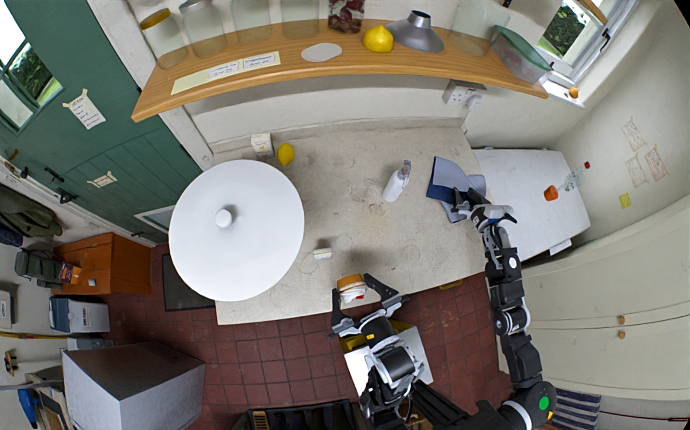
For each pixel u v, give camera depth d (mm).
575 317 678
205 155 736
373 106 701
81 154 496
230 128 672
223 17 332
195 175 862
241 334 1360
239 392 1224
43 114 268
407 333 968
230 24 354
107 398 454
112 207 876
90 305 1110
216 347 1318
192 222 392
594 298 571
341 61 325
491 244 467
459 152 787
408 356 326
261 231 391
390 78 591
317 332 1390
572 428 588
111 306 1323
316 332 1391
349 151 761
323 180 722
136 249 1319
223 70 313
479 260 654
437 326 1411
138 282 1272
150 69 364
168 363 1022
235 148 755
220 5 302
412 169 749
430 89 642
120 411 449
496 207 474
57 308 833
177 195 960
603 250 535
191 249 376
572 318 698
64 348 835
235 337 1351
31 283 688
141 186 810
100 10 162
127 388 575
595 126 658
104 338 1218
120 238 1157
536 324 962
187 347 1297
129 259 1221
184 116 544
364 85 610
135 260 1287
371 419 393
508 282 435
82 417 373
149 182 805
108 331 1235
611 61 319
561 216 782
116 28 224
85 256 1005
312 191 709
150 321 1330
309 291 614
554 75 584
